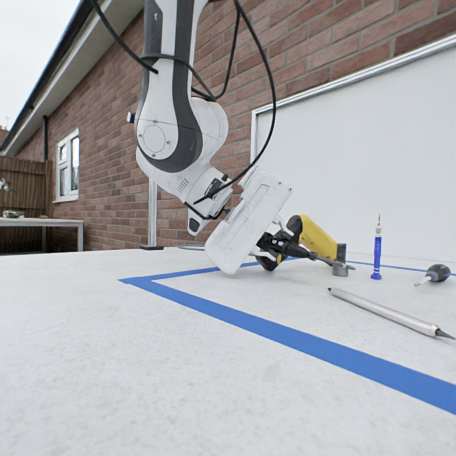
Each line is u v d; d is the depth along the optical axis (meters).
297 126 1.150
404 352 0.219
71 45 3.084
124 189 2.632
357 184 0.977
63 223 3.148
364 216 0.961
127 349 0.210
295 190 1.160
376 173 0.932
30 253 4.459
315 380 0.175
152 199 0.900
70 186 4.130
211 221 1.710
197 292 0.384
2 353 0.201
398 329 0.266
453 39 0.782
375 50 1.024
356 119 0.978
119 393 0.157
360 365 0.195
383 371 0.189
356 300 0.337
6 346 0.211
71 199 3.829
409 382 0.177
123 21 2.491
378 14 1.018
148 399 0.152
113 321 0.266
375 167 0.934
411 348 0.226
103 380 0.169
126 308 0.306
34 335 0.231
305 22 1.232
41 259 0.637
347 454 0.121
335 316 0.298
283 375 0.180
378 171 0.928
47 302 0.320
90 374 0.175
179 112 0.340
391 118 0.899
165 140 0.348
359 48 1.067
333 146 1.039
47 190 4.697
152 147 0.358
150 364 0.189
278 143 1.220
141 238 2.386
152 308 0.309
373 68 0.921
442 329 0.271
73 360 0.192
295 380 0.175
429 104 0.829
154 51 0.327
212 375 0.178
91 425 0.133
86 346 0.213
